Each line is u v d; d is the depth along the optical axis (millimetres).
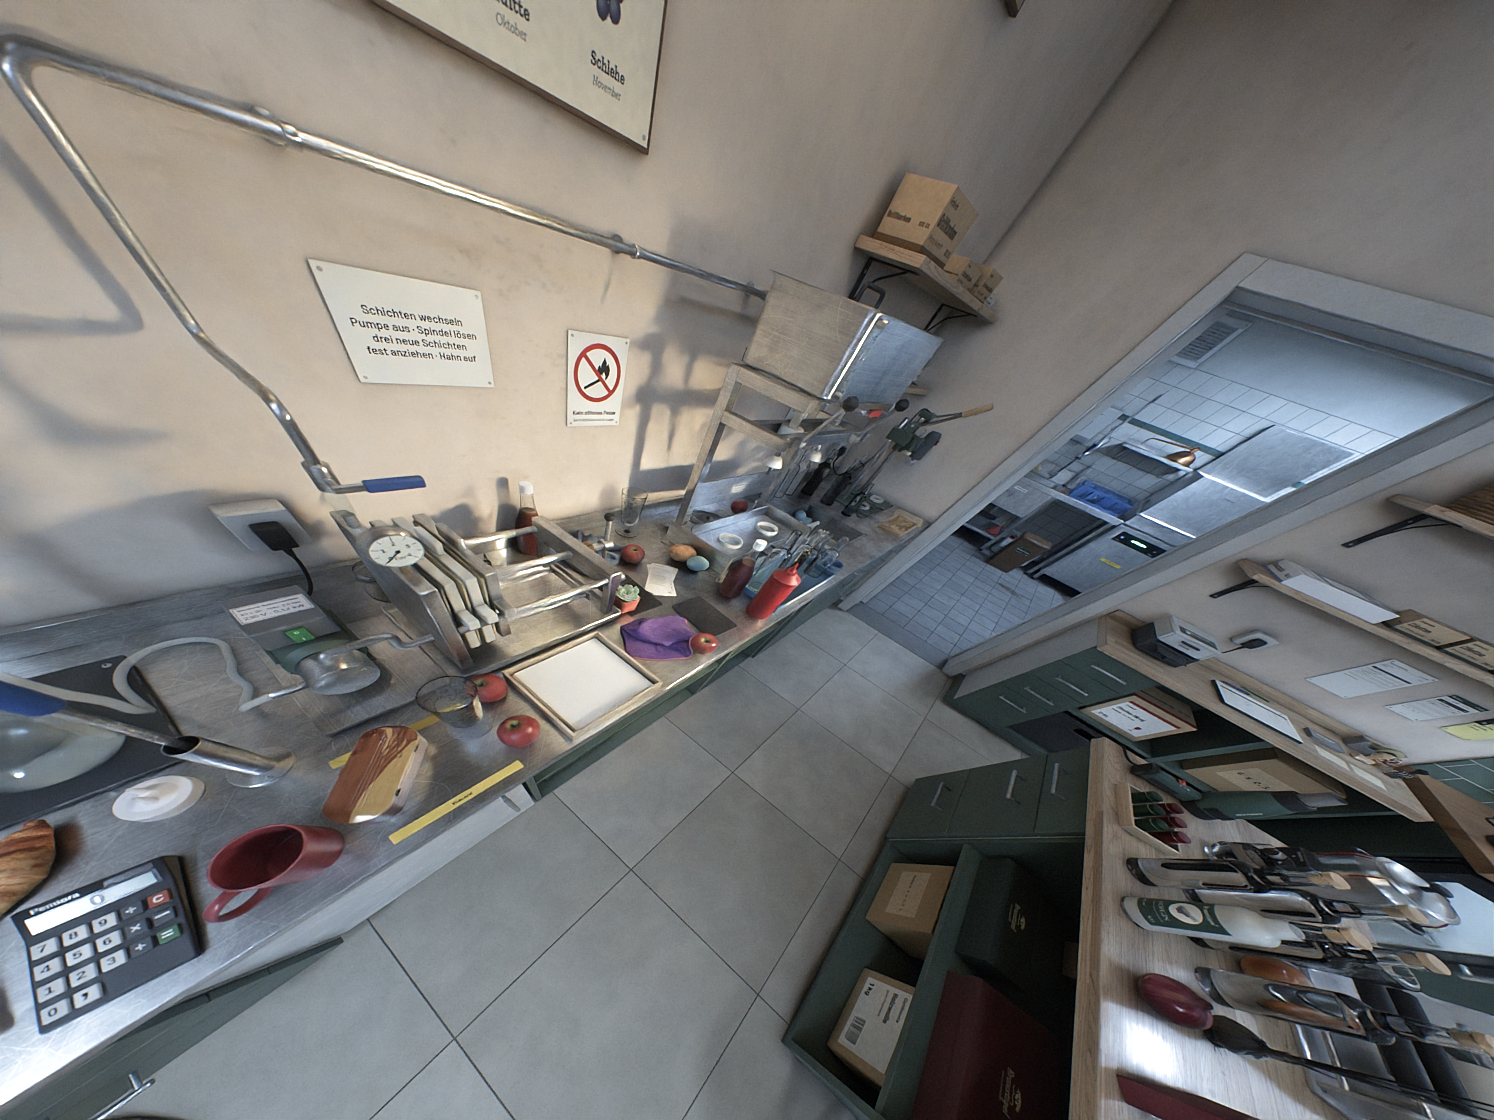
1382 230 988
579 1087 938
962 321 1540
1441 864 1262
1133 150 1124
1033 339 1455
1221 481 3219
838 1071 1002
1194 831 957
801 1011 1075
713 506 1494
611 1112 925
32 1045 353
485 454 776
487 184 486
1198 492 3109
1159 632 1585
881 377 816
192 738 442
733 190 675
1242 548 1438
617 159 546
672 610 1007
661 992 1096
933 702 2301
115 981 383
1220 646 1645
